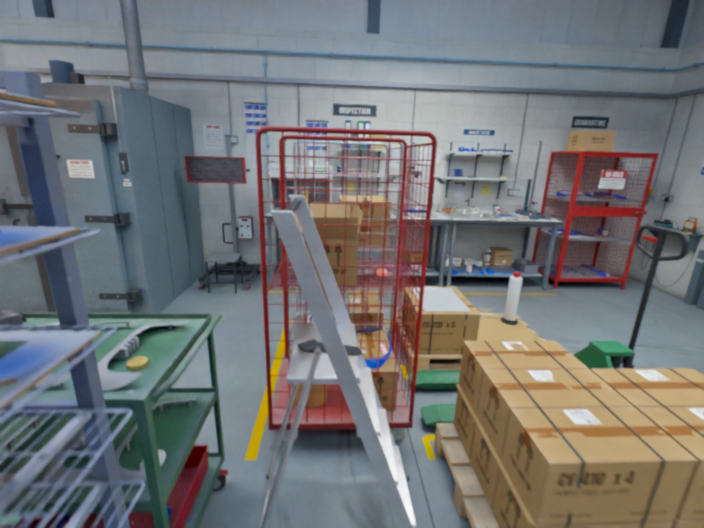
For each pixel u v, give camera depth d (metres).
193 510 1.505
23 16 4.193
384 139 2.221
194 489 1.529
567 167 4.893
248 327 3.419
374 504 1.714
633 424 1.324
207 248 4.959
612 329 3.599
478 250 5.167
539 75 4.545
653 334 3.519
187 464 1.707
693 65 4.337
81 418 0.855
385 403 2.087
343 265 1.838
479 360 1.716
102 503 0.968
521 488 1.305
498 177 4.884
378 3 4.233
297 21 4.347
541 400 1.443
